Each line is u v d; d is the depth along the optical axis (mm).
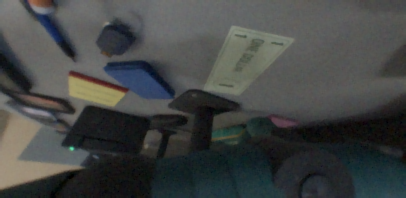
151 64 234
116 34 168
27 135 1803
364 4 123
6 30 201
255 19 146
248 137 97
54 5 158
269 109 342
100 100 394
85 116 445
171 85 290
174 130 681
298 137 71
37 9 146
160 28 169
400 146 292
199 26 161
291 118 378
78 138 417
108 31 165
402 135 294
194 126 326
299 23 145
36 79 337
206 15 148
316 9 131
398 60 172
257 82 247
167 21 160
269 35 161
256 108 345
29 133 1817
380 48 160
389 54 166
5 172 1613
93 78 296
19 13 173
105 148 440
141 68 218
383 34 145
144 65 224
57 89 379
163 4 143
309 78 221
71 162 1084
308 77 219
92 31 185
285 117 373
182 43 186
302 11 134
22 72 313
